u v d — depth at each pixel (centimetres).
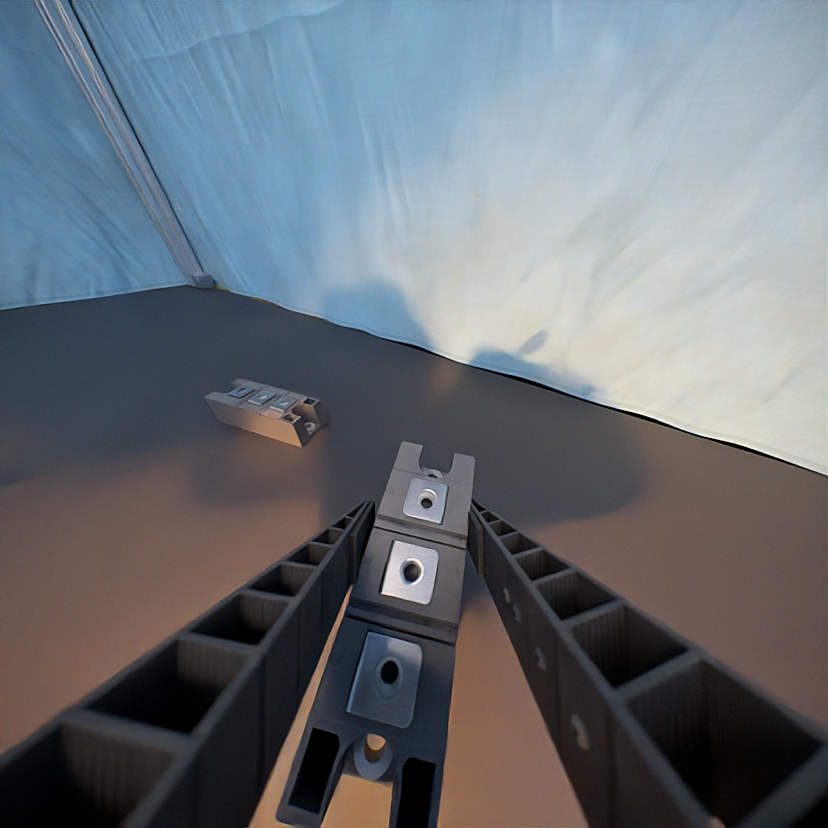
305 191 31.5
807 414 21.0
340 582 6.3
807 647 12.5
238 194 37.6
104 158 40.3
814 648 12.5
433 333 34.5
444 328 33.0
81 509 15.2
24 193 35.4
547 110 18.4
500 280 26.4
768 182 15.8
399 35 20.2
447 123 21.7
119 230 44.1
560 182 20.4
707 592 14.1
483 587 13.5
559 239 22.6
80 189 39.4
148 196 43.4
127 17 30.0
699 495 19.4
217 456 19.0
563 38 16.4
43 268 38.8
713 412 23.7
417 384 29.1
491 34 17.6
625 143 17.9
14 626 11.1
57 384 24.4
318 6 21.6
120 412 22.0
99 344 31.1
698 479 20.7
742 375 21.3
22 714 9.3
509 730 9.8
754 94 14.5
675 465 21.8
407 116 22.9
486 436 22.9
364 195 28.2
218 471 18.0
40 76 34.0
